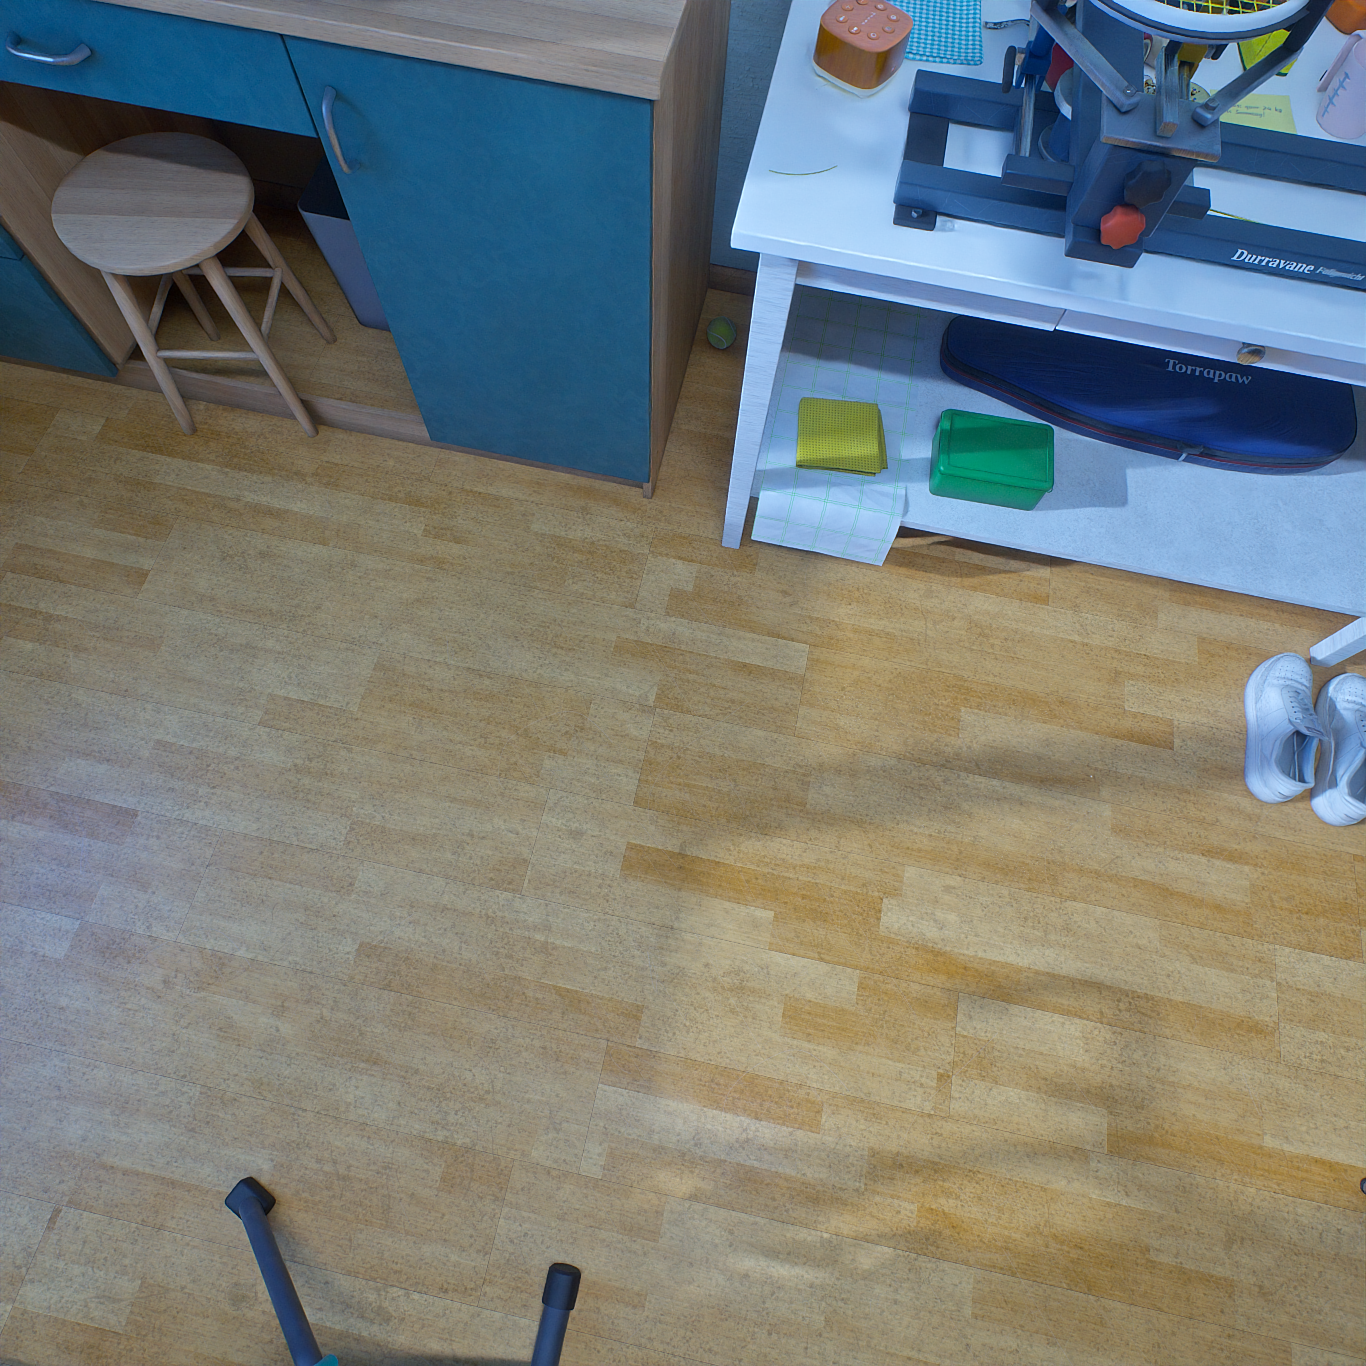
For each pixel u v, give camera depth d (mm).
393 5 982
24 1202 1255
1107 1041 1394
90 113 1527
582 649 1625
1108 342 1613
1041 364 1587
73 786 1490
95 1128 1294
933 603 1691
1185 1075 1379
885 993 1409
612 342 1348
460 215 1187
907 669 1634
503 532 1716
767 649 1639
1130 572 1735
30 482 1720
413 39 966
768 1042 1374
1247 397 1572
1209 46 940
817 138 1071
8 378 1815
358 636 1618
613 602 1665
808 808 1523
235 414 1801
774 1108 1338
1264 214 1048
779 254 1021
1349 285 988
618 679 1604
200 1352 1195
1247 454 1542
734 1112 1334
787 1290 1248
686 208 1413
